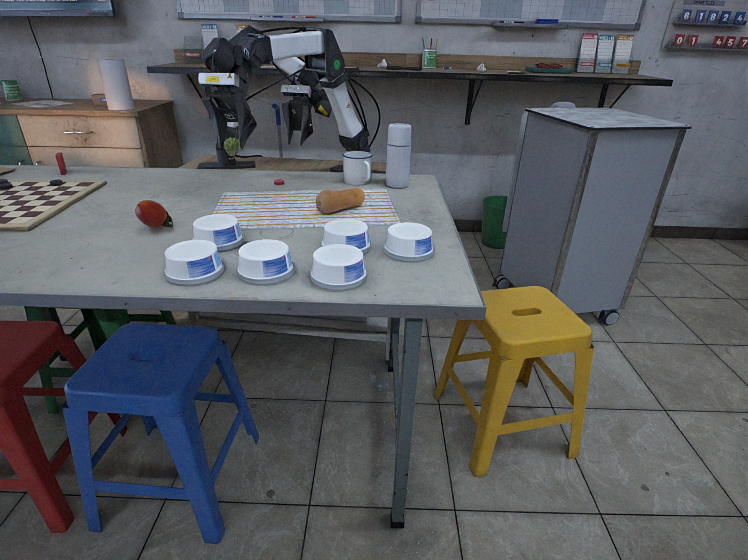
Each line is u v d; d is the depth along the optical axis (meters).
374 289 0.783
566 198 1.693
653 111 2.563
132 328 1.159
